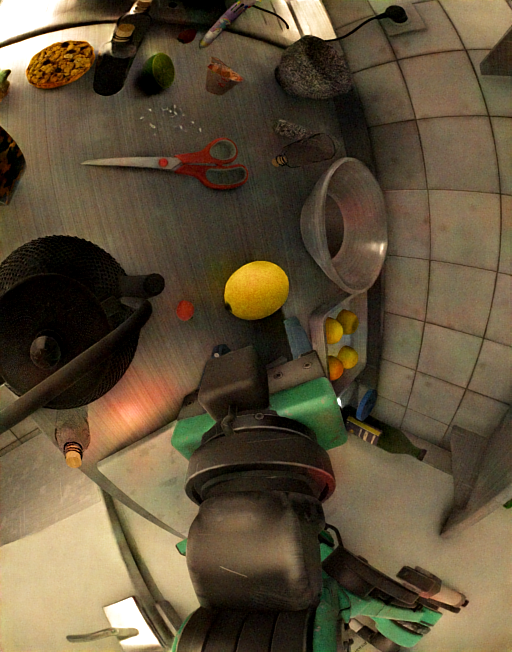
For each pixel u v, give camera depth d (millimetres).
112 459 248
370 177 348
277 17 185
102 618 150
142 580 306
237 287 273
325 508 488
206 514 55
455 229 328
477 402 407
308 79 219
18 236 139
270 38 204
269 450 65
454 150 248
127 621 159
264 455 63
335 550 96
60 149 135
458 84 154
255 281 271
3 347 95
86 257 142
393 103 273
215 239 289
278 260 365
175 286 272
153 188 220
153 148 201
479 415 408
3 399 627
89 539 358
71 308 126
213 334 325
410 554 302
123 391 257
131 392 265
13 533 270
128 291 165
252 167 289
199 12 119
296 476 65
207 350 325
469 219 296
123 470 259
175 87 180
